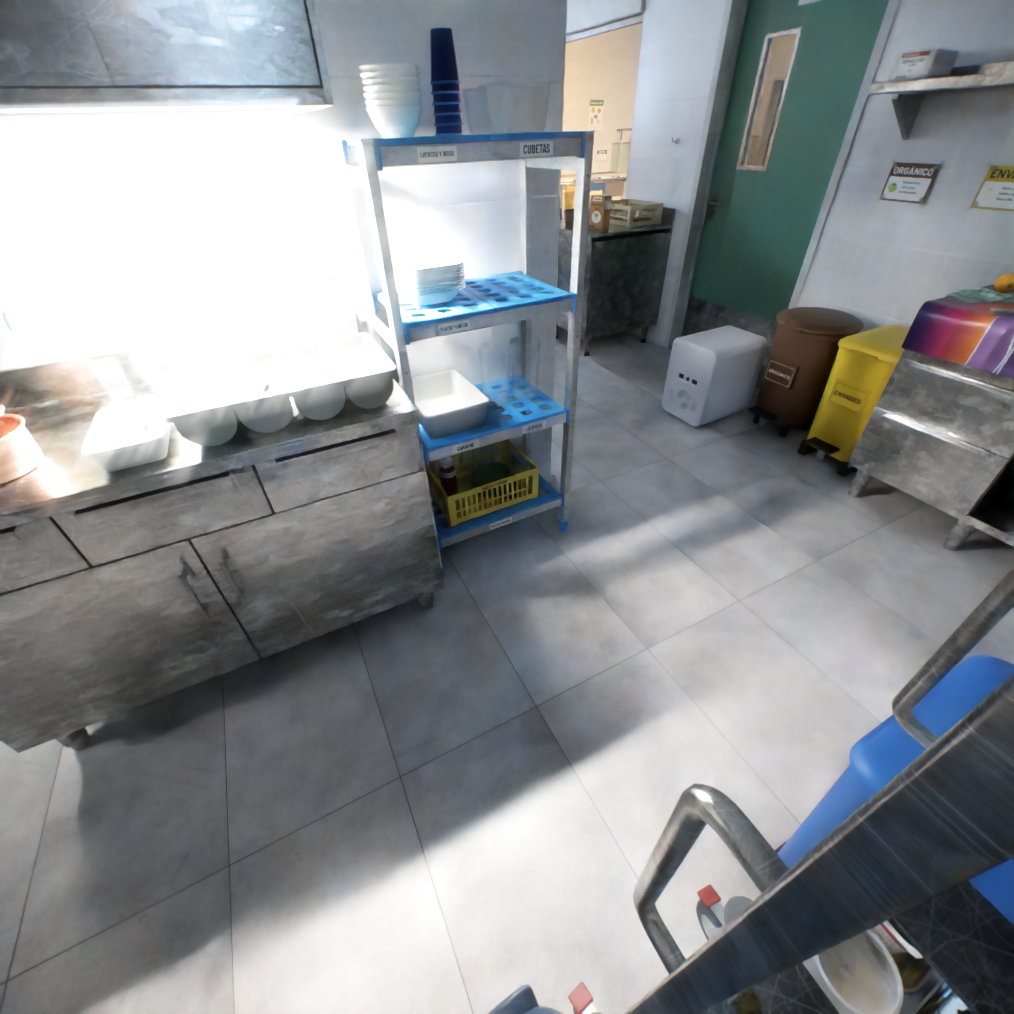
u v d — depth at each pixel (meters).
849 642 1.651
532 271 1.807
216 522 1.181
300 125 1.277
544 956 1.046
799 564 1.947
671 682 1.552
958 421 1.778
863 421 2.234
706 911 1.020
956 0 1.904
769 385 2.646
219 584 1.280
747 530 2.119
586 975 1.021
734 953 0.257
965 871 0.128
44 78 0.857
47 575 1.068
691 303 3.659
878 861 0.152
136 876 1.182
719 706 1.483
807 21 2.456
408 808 1.284
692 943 1.056
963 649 0.441
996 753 0.112
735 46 2.779
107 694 1.307
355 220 1.415
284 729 1.466
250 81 0.963
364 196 1.430
